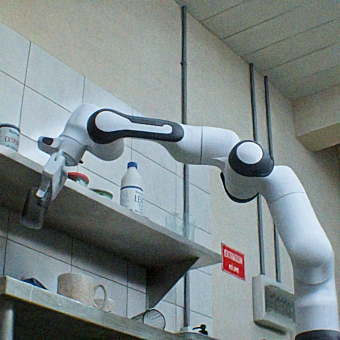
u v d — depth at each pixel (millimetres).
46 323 1525
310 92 4473
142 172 3039
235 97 3944
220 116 3744
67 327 1551
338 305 4272
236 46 4059
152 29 3452
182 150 2012
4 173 2126
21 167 2093
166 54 3489
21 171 2115
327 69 4256
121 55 3176
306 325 1773
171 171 3218
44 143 2007
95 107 2070
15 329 1580
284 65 4220
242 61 4150
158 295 2791
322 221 4418
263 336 3460
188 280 3039
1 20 2600
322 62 4190
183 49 3611
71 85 2821
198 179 3379
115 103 3025
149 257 2744
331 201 4625
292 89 4444
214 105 3726
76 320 1497
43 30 2786
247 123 3969
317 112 4406
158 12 3545
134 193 2567
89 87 2911
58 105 2724
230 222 3517
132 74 3203
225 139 2031
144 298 2803
